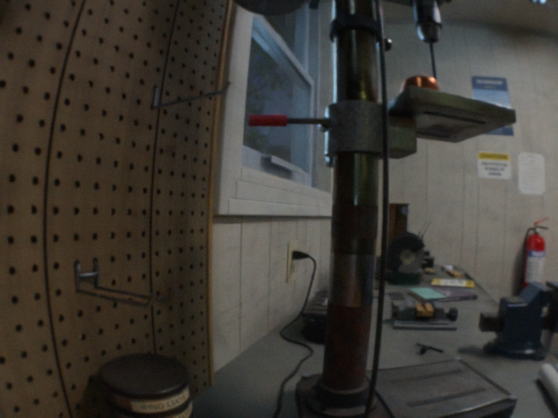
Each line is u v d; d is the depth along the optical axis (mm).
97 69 282
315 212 1135
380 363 625
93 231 299
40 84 219
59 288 255
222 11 494
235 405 456
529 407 368
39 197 234
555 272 1761
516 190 1877
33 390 206
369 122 396
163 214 408
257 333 758
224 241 610
